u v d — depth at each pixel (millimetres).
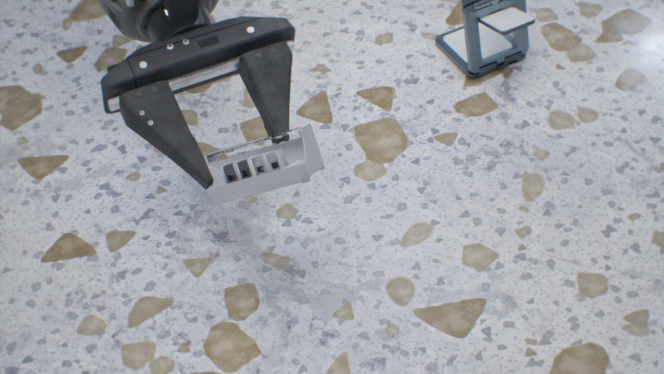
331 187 1083
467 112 1142
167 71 963
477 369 931
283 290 1002
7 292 1021
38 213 1086
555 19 1234
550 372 924
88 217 1078
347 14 1263
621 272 989
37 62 1244
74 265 1038
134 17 995
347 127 1138
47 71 1232
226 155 1123
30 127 1171
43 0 1323
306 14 1268
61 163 1131
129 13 989
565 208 1045
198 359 957
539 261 1005
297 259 1025
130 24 1001
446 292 988
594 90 1152
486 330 958
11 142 1158
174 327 982
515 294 982
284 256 1029
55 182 1113
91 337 980
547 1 1257
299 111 1159
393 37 1230
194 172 938
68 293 1016
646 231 1019
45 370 959
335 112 1155
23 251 1054
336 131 1135
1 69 1241
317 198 1075
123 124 1164
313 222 1055
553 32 1219
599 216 1036
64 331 986
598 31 1216
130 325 986
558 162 1086
